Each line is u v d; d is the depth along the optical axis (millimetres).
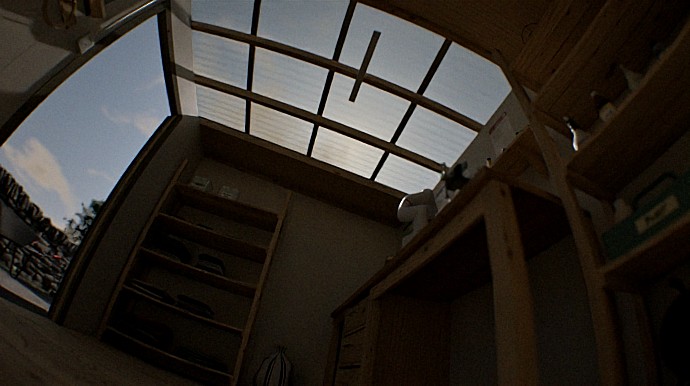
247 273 2525
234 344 2113
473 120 2105
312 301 2559
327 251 2913
